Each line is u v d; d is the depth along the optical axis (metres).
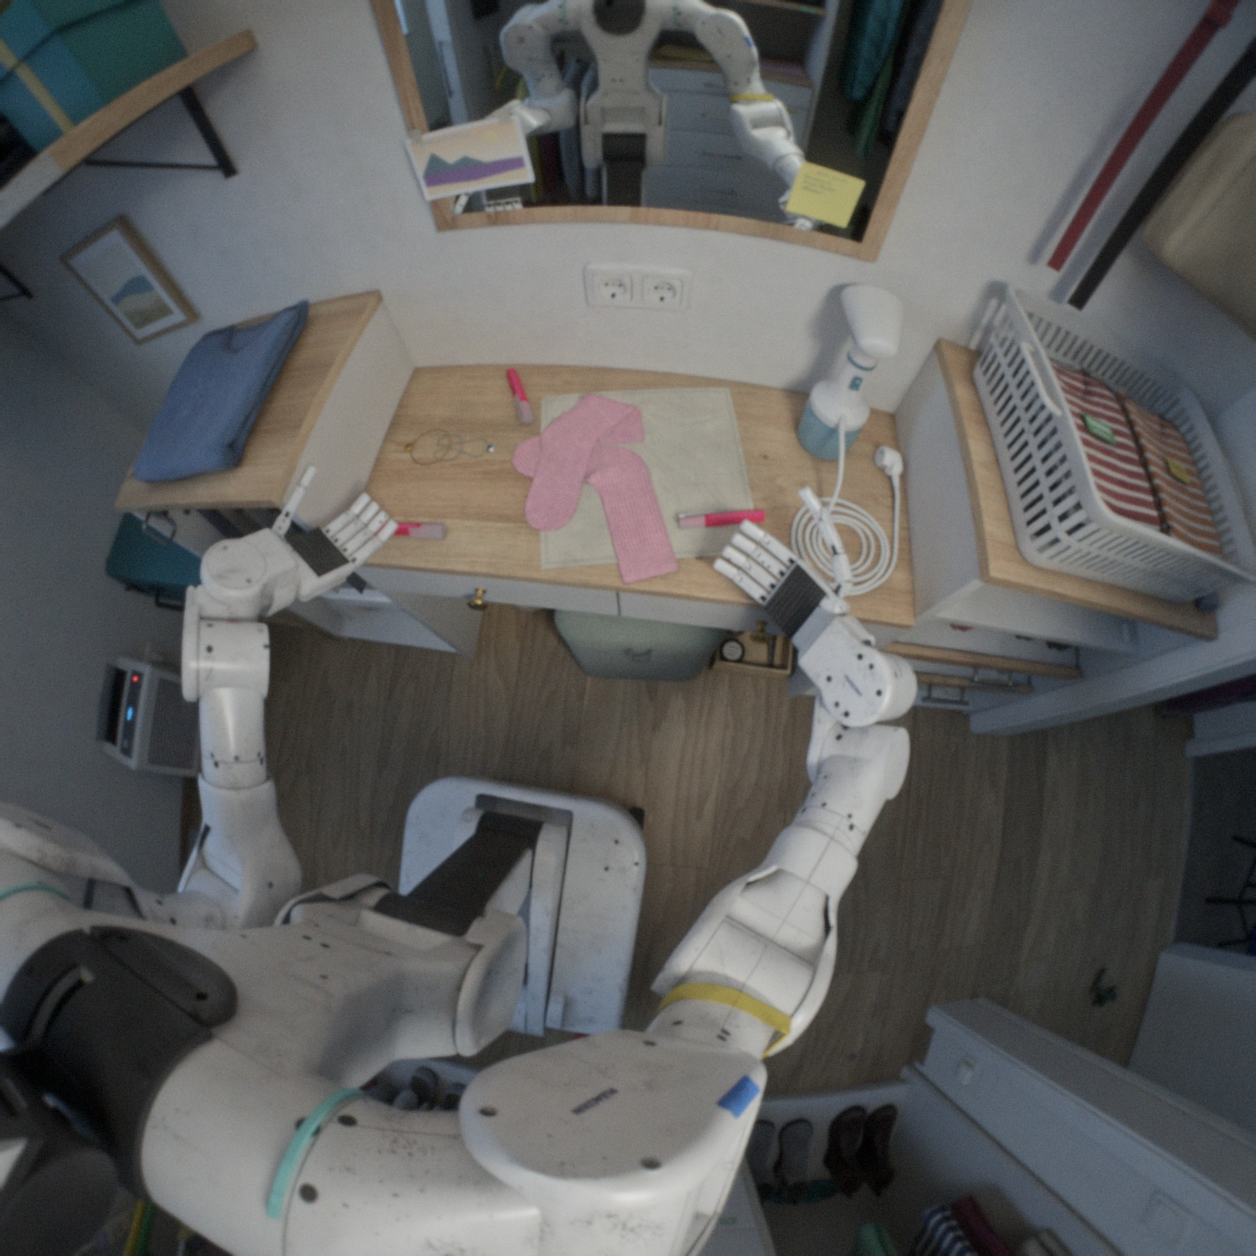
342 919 0.422
